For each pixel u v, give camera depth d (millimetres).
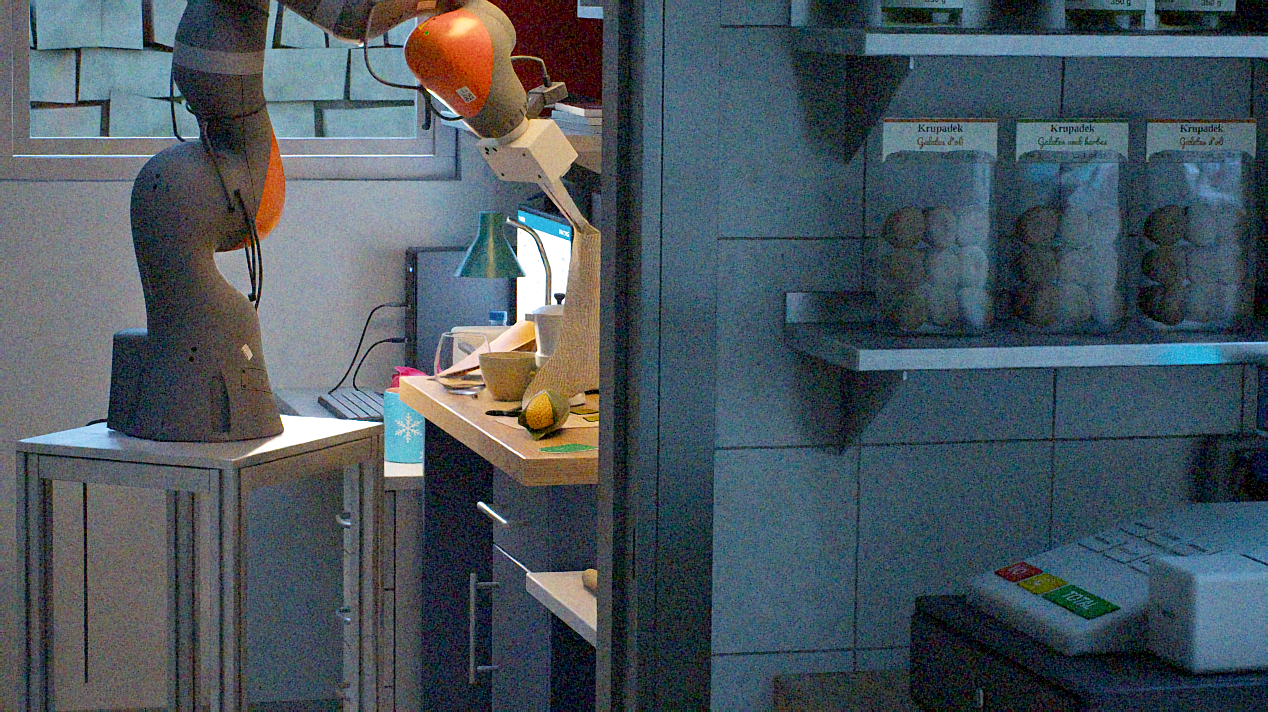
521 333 5405
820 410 3125
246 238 4936
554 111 5867
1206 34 2944
